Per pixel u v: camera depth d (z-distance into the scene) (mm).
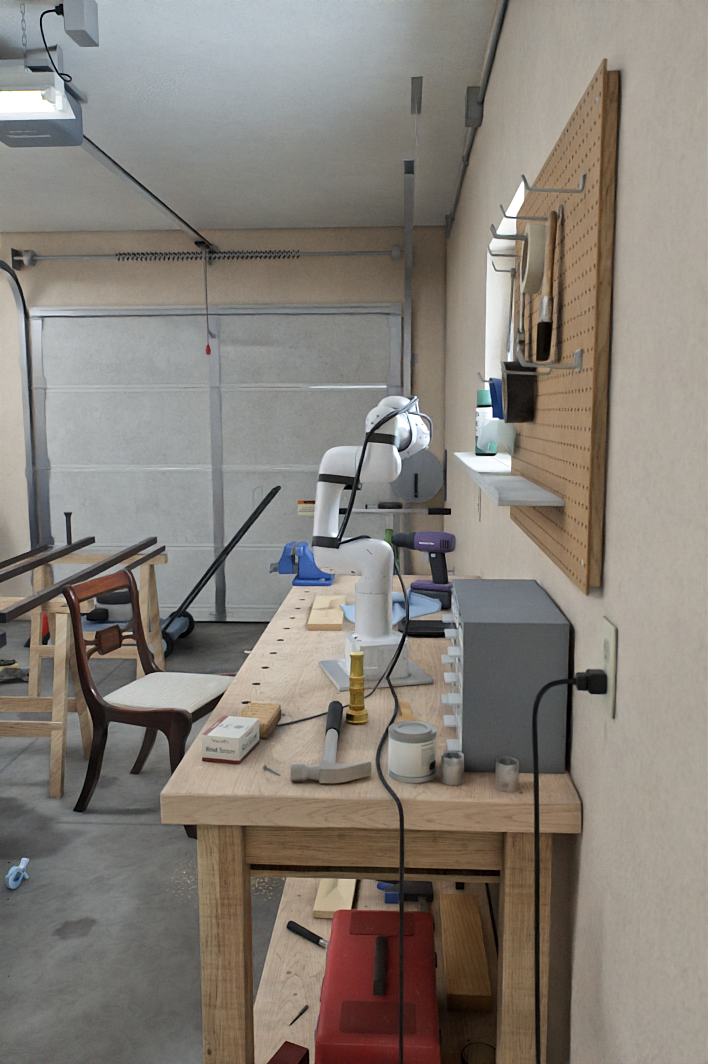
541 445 1554
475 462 2417
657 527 923
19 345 5923
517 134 2104
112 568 6146
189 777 1386
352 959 1674
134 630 3490
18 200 5030
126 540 6113
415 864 1384
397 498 5962
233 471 6000
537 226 1466
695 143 807
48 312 5886
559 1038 1489
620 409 1084
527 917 1361
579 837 1326
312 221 5616
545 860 1346
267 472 5991
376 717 1654
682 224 844
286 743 1526
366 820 1317
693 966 803
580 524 1206
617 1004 1087
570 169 1290
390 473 1882
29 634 5869
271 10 2660
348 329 5831
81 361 5958
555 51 1570
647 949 954
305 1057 1612
